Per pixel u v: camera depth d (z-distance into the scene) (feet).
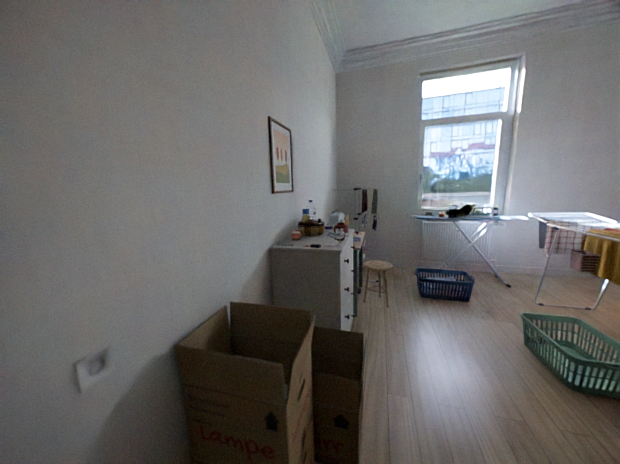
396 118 12.110
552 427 4.372
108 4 2.166
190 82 3.086
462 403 4.875
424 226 12.242
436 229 12.105
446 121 11.828
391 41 11.092
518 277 11.172
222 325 3.603
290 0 6.355
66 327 1.908
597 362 4.789
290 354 3.551
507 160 11.440
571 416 4.567
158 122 2.652
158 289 2.684
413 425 4.459
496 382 5.362
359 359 4.565
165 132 2.739
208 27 3.392
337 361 4.702
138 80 2.432
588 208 10.562
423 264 12.843
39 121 1.741
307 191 8.124
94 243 2.079
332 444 3.769
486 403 4.863
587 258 6.335
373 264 8.917
